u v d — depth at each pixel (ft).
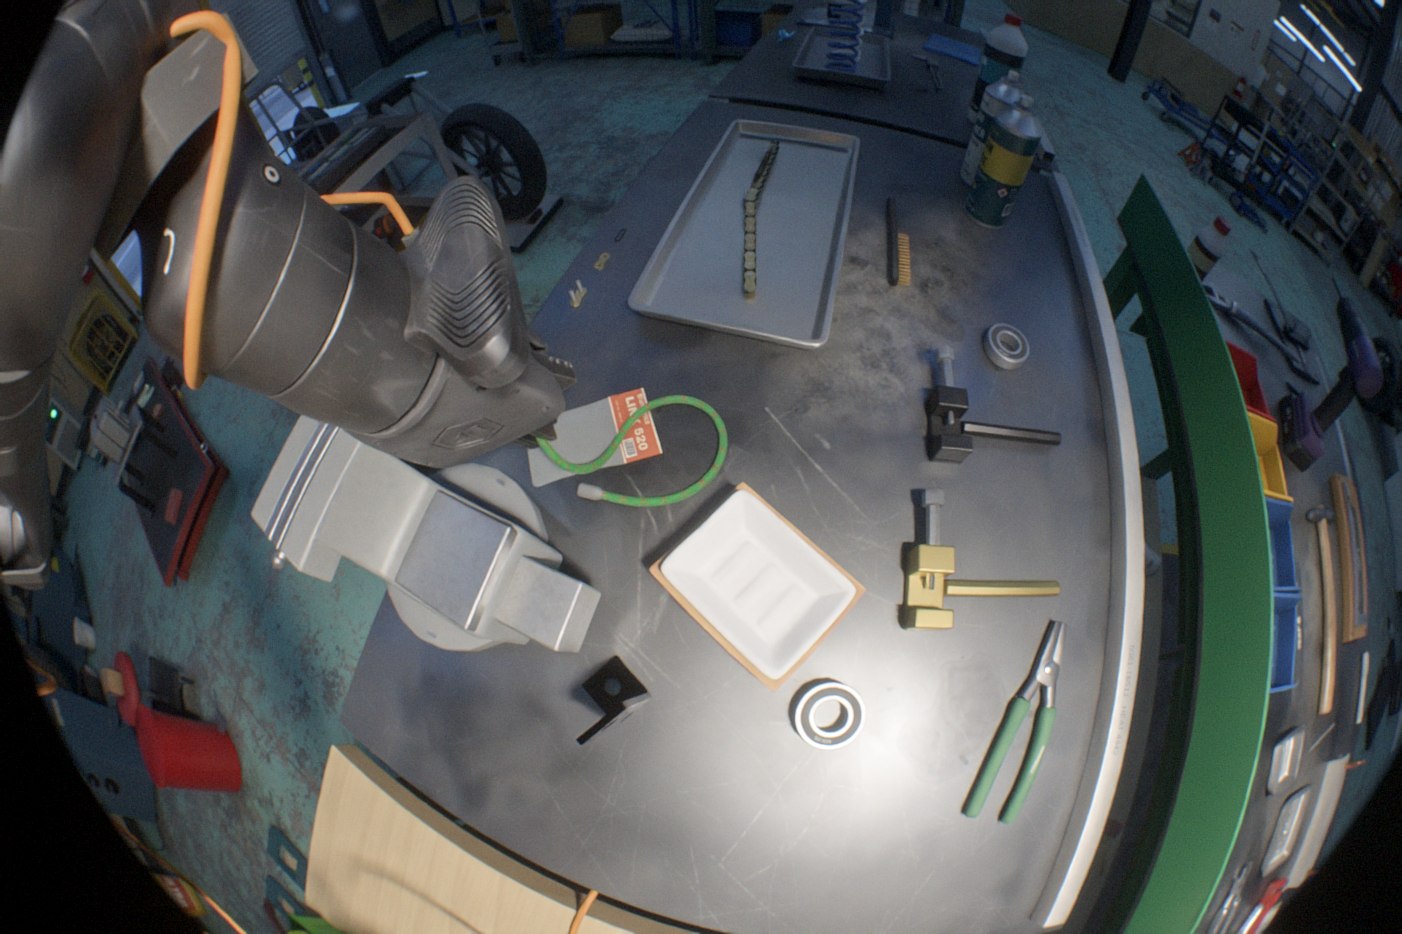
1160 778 0.887
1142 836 0.737
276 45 8.905
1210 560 0.958
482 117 4.855
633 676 0.976
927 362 1.489
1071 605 1.015
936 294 1.660
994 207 1.788
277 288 0.275
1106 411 1.332
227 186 0.205
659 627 1.064
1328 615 0.607
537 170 5.504
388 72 14.355
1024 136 1.475
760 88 2.696
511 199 6.142
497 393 0.652
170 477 3.354
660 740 0.901
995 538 1.153
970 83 2.959
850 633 1.043
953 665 0.972
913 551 1.096
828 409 1.402
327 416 0.410
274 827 1.569
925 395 1.420
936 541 1.085
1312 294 6.254
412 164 8.325
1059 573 1.073
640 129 8.155
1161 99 10.941
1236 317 1.596
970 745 0.843
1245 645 0.636
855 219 1.902
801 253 1.762
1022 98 1.428
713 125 2.394
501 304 0.475
